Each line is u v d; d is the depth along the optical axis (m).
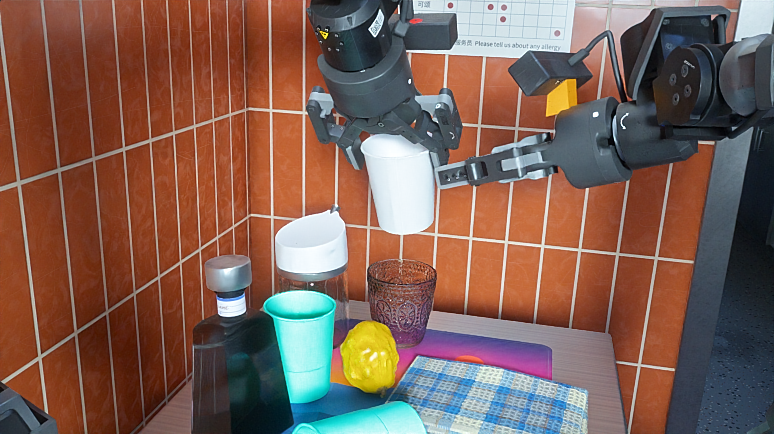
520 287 1.299
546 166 0.607
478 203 1.273
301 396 0.721
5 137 0.729
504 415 0.699
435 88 1.233
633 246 1.231
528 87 0.577
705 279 1.210
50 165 0.801
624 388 1.308
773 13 1.076
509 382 0.759
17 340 0.777
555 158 0.600
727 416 2.668
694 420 1.285
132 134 0.955
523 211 1.258
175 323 1.127
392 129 0.637
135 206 0.980
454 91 1.227
